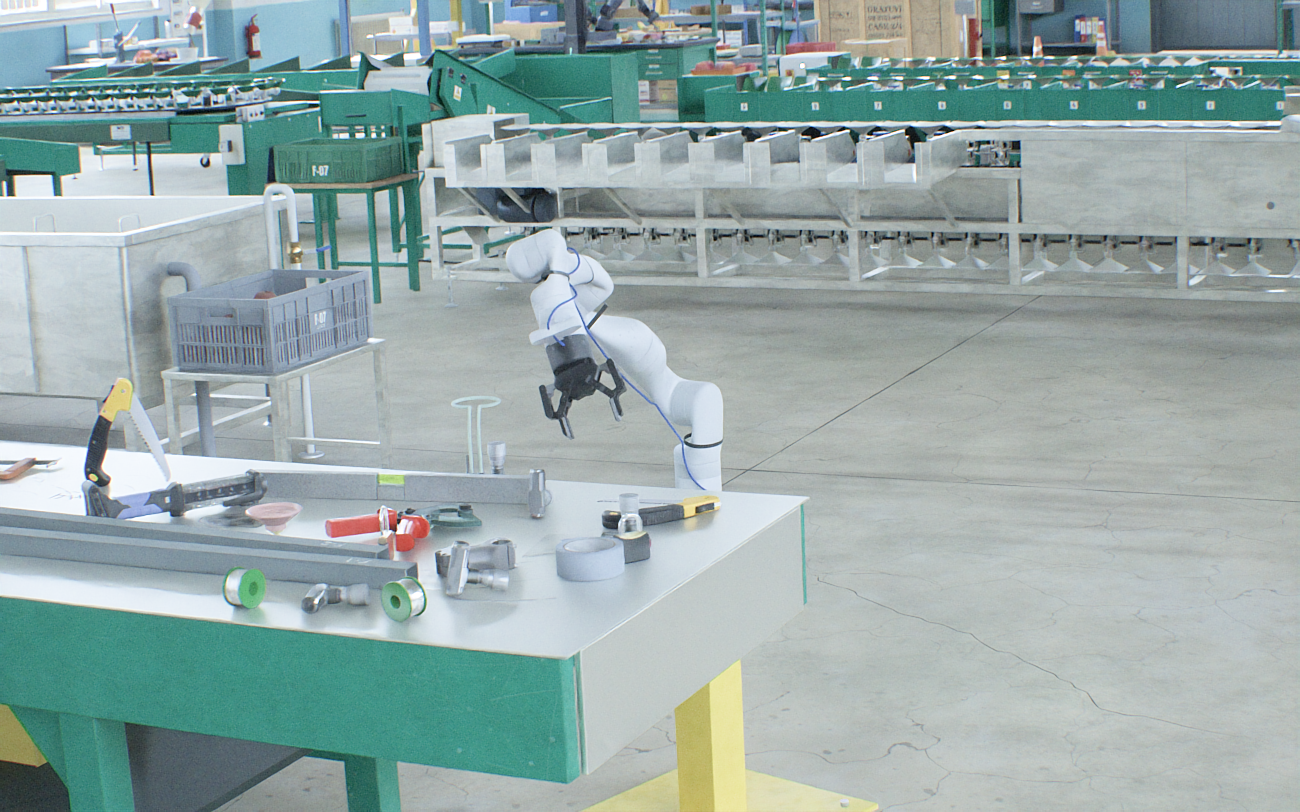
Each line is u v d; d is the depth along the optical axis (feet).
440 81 40.434
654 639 11.698
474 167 36.728
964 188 35.006
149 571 12.633
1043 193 33.371
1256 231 32.120
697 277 36.021
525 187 36.702
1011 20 98.326
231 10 85.050
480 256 39.224
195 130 47.877
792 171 34.296
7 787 14.124
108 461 15.454
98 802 12.388
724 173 34.581
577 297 13.888
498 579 11.882
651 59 65.139
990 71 47.769
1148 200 32.719
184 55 72.494
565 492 13.993
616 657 11.303
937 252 34.953
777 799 15.766
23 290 25.611
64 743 12.405
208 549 12.537
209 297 24.723
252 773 14.243
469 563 12.264
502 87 42.536
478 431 21.520
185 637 11.797
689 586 12.066
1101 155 32.881
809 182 33.361
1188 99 40.329
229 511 13.914
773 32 102.764
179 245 25.898
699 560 12.350
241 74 60.338
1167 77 42.263
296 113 49.106
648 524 13.111
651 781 16.226
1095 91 41.028
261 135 47.869
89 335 25.428
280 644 11.536
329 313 24.638
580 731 11.042
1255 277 33.630
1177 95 40.399
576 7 64.047
